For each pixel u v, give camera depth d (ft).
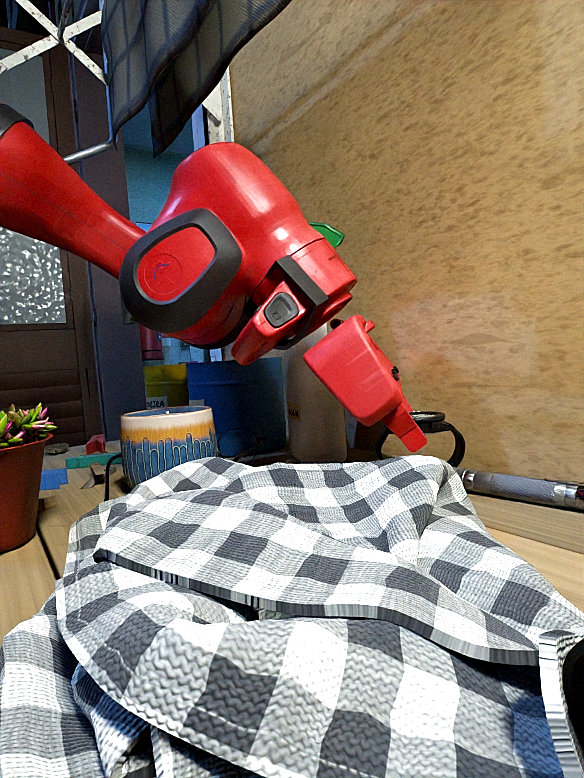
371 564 0.625
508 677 0.502
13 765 0.404
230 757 0.387
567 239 1.247
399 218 1.716
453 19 1.452
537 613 0.617
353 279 1.387
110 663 0.435
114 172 5.890
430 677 0.465
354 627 0.488
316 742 0.403
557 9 1.201
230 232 1.338
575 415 1.277
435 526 0.849
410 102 1.622
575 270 1.239
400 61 1.640
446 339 1.601
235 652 0.420
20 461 1.060
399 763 0.404
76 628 0.512
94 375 5.704
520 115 1.313
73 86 5.726
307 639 0.447
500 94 1.354
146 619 0.458
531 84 1.278
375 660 0.461
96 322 5.843
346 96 1.882
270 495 0.911
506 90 1.338
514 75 1.314
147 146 11.716
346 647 0.459
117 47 1.957
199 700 0.402
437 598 0.564
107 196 5.852
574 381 1.271
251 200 1.329
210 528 0.711
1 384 5.267
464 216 1.495
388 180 1.741
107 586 0.594
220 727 0.395
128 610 0.489
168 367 2.372
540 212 1.297
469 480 1.264
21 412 1.066
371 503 0.917
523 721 0.456
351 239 1.938
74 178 1.606
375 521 0.873
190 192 1.360
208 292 1.329
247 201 1.328
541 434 1.361
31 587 0.888
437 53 1.513
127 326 6.023
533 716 0.462
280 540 0.680
